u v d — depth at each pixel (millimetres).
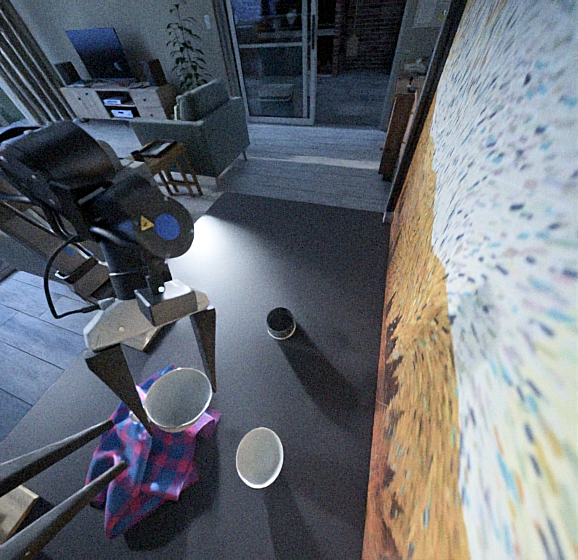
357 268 685
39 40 3915
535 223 146
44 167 179
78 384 524
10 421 1224
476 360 175
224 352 549
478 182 233
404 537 226
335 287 647
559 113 146
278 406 470
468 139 283
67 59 4007
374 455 389
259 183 2602
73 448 269
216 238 812
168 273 270
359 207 2203
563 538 94
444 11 2224
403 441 280
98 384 521
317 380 497
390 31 5090
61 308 1673
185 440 443
